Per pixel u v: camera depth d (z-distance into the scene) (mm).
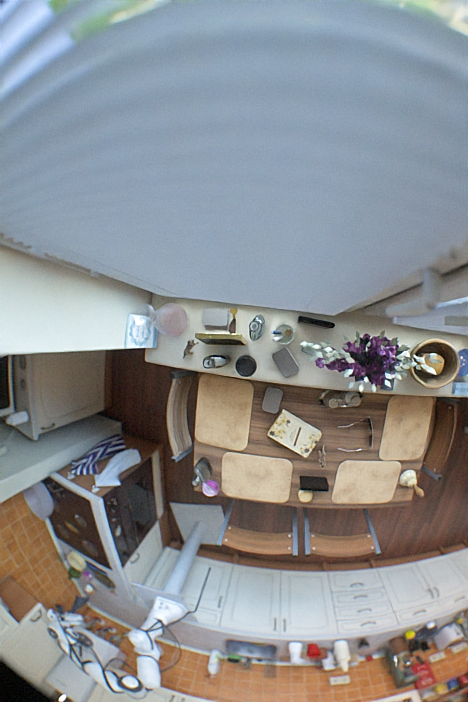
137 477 1216
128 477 1115
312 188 132
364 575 1413
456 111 54
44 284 350
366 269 255
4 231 149
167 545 1522
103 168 109
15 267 263
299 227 192
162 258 292
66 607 486
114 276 448
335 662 690
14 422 684
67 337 443
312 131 91
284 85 68
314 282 354
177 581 941
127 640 576
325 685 505
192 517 1617
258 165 112
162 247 251
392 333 862
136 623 742
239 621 892
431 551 1640
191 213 172
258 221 174
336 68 52
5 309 252
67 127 67
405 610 953
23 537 503
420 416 936
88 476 956
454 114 54
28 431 789
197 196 151
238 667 651
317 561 1632
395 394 940
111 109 67
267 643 764
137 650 501
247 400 927
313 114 73
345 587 1290
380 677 511
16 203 109
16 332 285
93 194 130
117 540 873
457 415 1693
